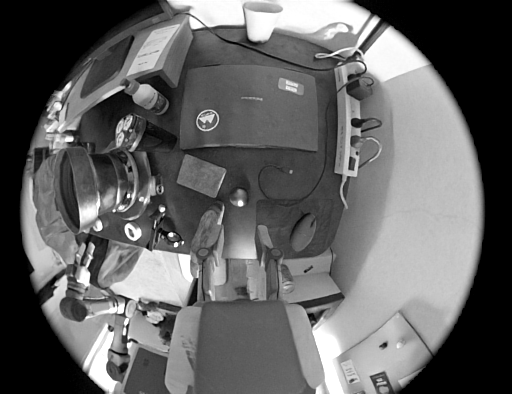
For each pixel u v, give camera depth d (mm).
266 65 184
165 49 84
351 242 470
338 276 514
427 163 129
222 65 164
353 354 225
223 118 212
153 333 1317
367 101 286
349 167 243
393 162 255
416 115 113
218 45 148
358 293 362
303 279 507
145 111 195
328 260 535
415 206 187
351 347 263
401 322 128
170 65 126
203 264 92
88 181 97
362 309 311
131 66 81
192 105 195
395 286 211
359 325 289
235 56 169
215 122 213
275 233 324
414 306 116
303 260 516
